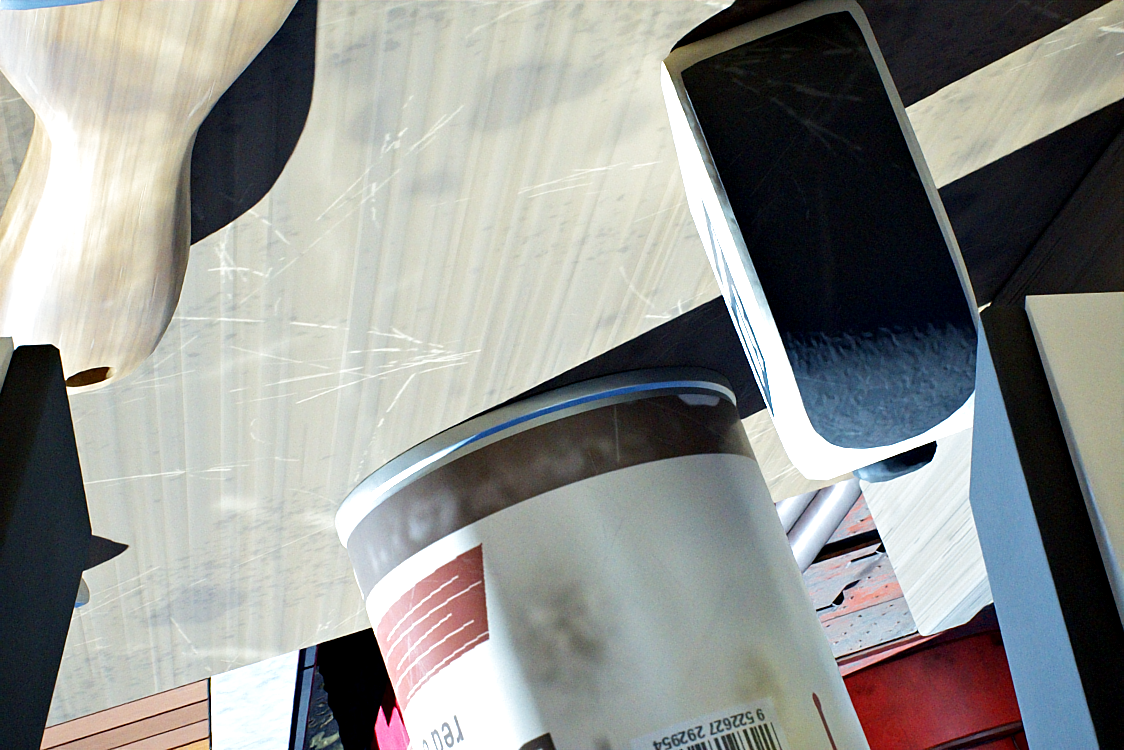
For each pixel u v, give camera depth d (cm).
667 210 48.0
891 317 39.3
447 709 55.8
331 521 59.6
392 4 36.4
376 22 36.7
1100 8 46.0
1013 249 58.1
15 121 35.7
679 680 54.0
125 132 33.3
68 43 30.8
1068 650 9.1
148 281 37.8
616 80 41.6
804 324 39.3
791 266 39.3
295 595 64.7
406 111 39.9
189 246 38.6
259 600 64.0
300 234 43.0
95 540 54.8
